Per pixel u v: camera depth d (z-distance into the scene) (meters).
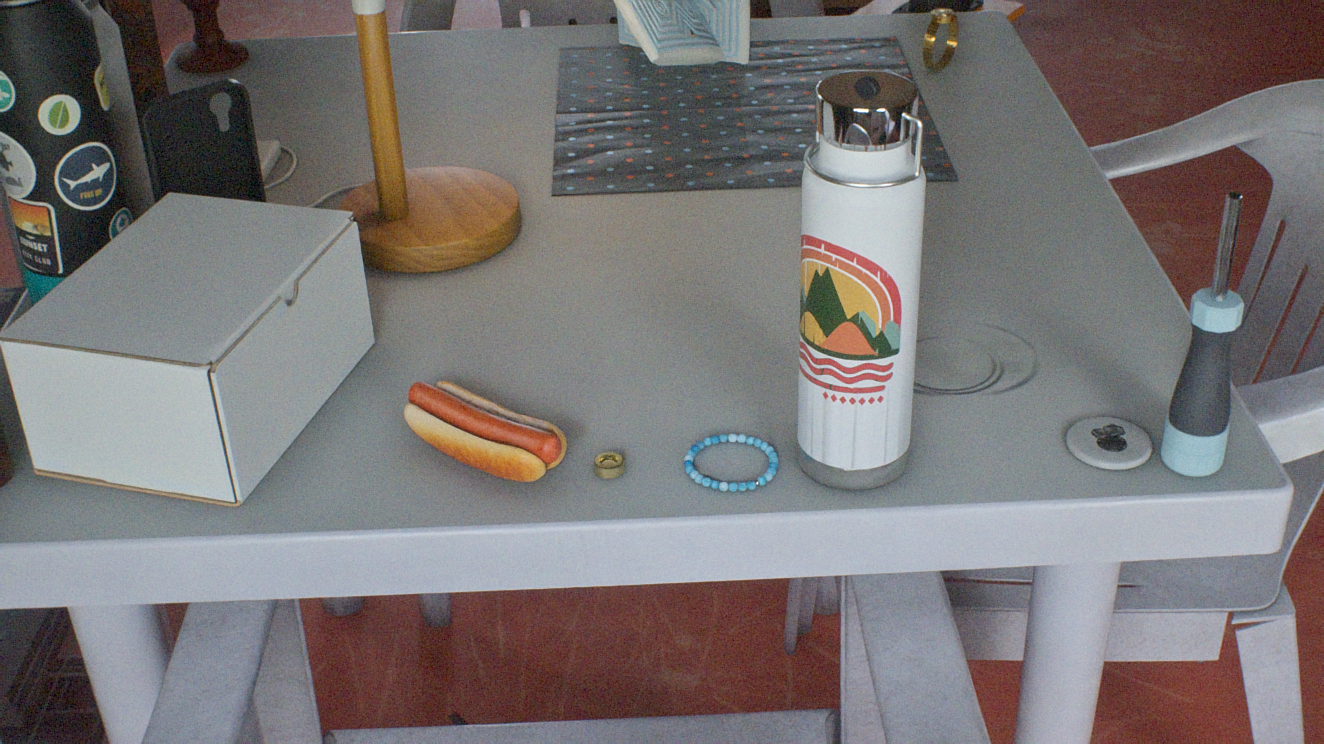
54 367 1.020
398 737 1.264
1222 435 1.024
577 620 2.025
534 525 1.018
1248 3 3.866
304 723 1.267
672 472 1.062
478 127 1.546
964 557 1.041
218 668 1.028
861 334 0.975
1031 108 1.553
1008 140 1.491
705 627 2.008
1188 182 3.038
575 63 1.676
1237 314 0.982
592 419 1.117
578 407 1.130
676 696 1.906
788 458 1.072
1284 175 1.532
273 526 1.022
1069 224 1.346
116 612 1.138
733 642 1.983
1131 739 1.824
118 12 1.485
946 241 1.325
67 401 1.032
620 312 1.240
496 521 1.021
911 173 0.941
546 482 1.056
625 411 1.124
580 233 1.353
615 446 1.088
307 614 2.046
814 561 1.038
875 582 1.088
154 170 1.191
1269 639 1.403
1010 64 1.650
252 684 1.025
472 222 1.320
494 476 1.063
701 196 1.407
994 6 1.961
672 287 1.271
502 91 1.620
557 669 1.950
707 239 1.338
